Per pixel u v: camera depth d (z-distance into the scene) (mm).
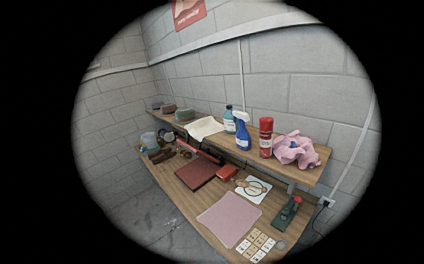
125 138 1749
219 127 959
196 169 1249
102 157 1590
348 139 544
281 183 967
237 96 899
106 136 1571
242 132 633
